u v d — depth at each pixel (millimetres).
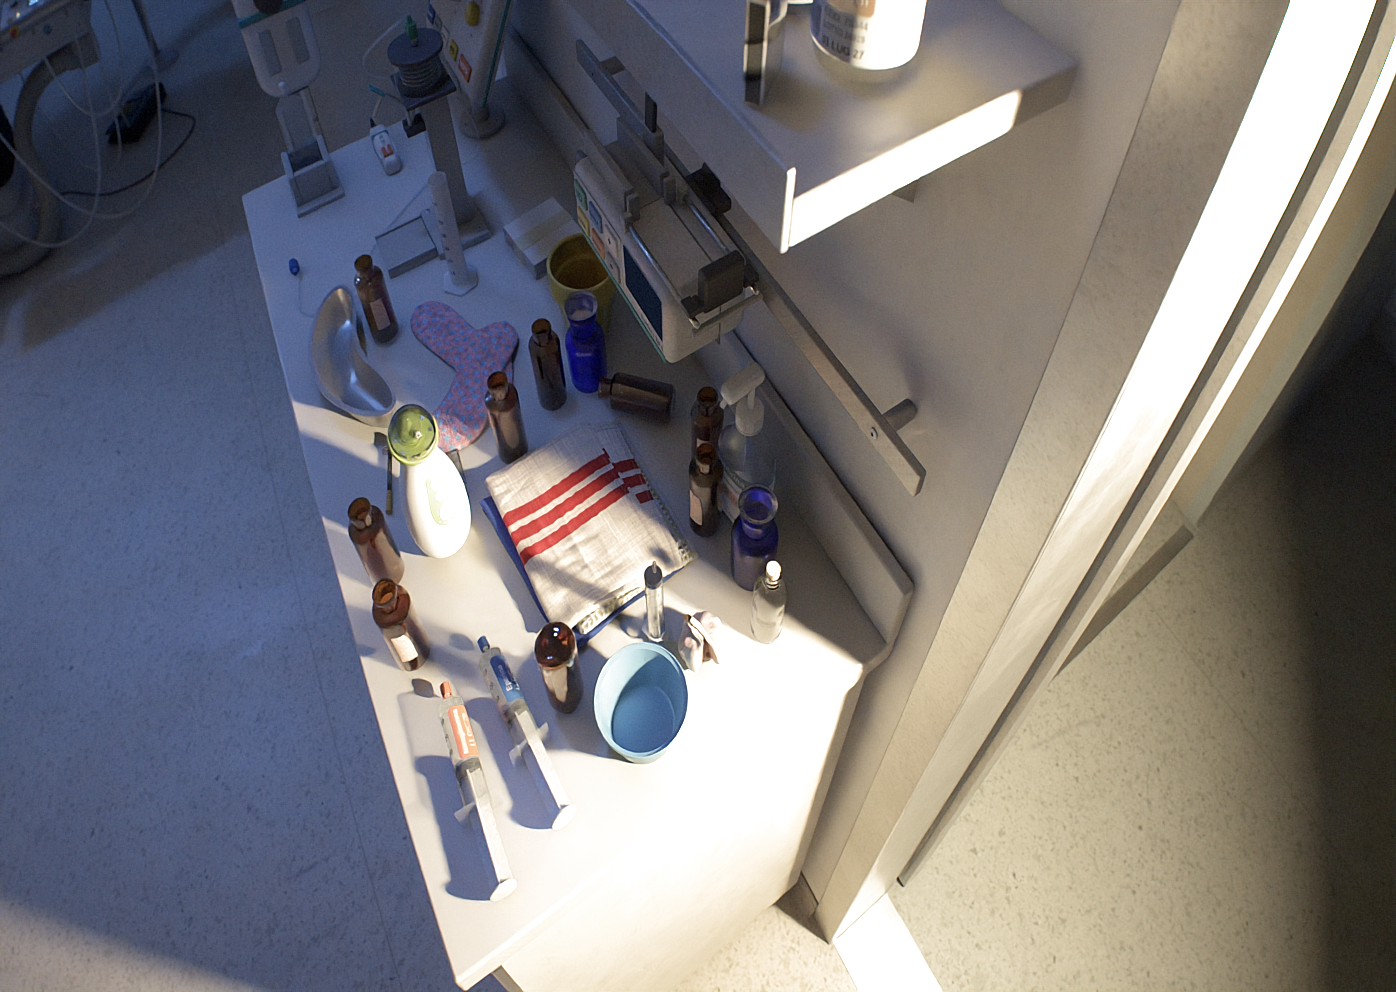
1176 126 391
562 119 1268
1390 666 1802
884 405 751
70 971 1481
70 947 1506
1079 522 633
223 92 3234
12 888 1558
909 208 624
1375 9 403
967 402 640
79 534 2057
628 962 1075
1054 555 647
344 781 1715
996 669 798
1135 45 403
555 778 778
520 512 930
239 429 2242
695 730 820
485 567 924
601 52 1082
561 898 737
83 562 2009
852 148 387
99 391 2337
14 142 2460
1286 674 1807
